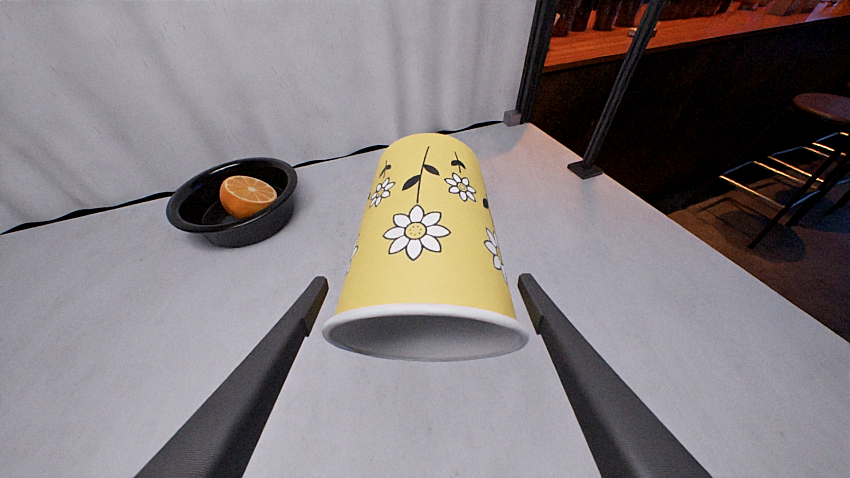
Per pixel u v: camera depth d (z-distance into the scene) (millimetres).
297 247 585
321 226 625
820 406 366
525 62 812
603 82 1055
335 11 609
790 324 442
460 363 419
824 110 1223
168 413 386
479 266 100
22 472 345
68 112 563
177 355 440
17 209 637
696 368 403
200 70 591
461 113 869
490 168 754
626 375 401
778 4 1295
